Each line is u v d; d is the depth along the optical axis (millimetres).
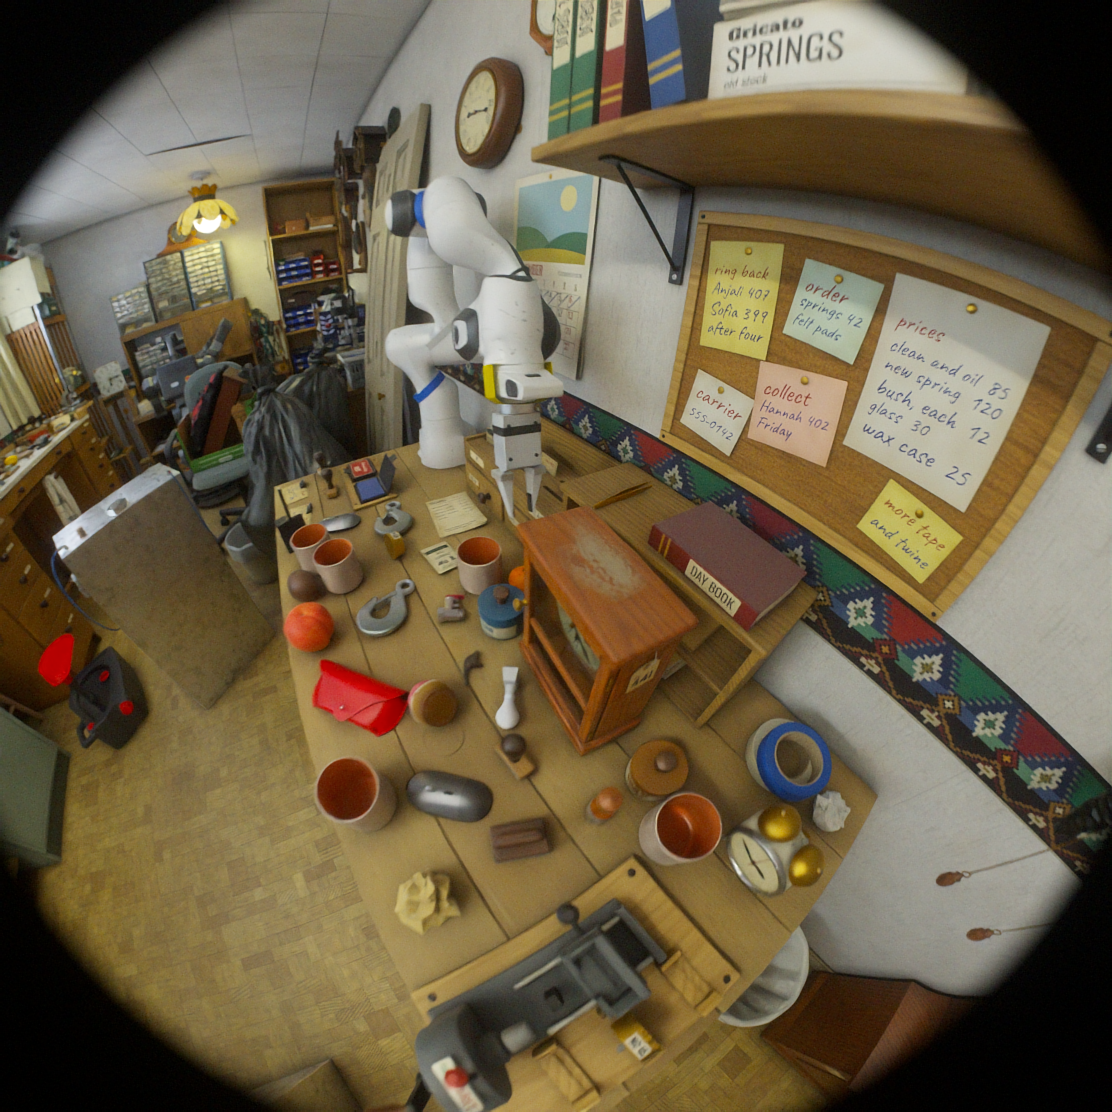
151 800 743
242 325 2152
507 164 583
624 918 279
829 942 494
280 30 398
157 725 955
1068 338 113
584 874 345
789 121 132
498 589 582
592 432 719
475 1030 172
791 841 277
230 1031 315
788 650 495
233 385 1436
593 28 171
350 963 570
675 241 403
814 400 347
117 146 545
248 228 1889
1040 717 186
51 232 813
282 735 1064
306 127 1123
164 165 895
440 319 776
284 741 1049
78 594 1329
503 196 640
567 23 182
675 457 570
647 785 393
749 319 371
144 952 376
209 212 1323
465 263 556
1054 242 86
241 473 1546
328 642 552
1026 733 200
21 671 678
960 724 275
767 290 337
